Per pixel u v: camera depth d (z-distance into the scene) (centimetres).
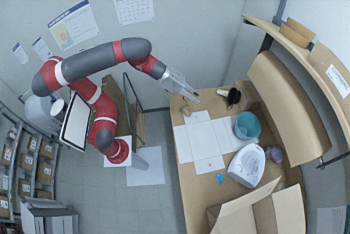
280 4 31.5
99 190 133.8
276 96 42.6
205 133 78.0
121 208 122.8
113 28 78.4
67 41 71.7
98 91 56.9
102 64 31.3
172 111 88.1
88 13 58.8
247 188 58.1
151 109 189.2
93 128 55.7
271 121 74.3
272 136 73.1
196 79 147.7
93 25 69.6
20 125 80.4
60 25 55.2
